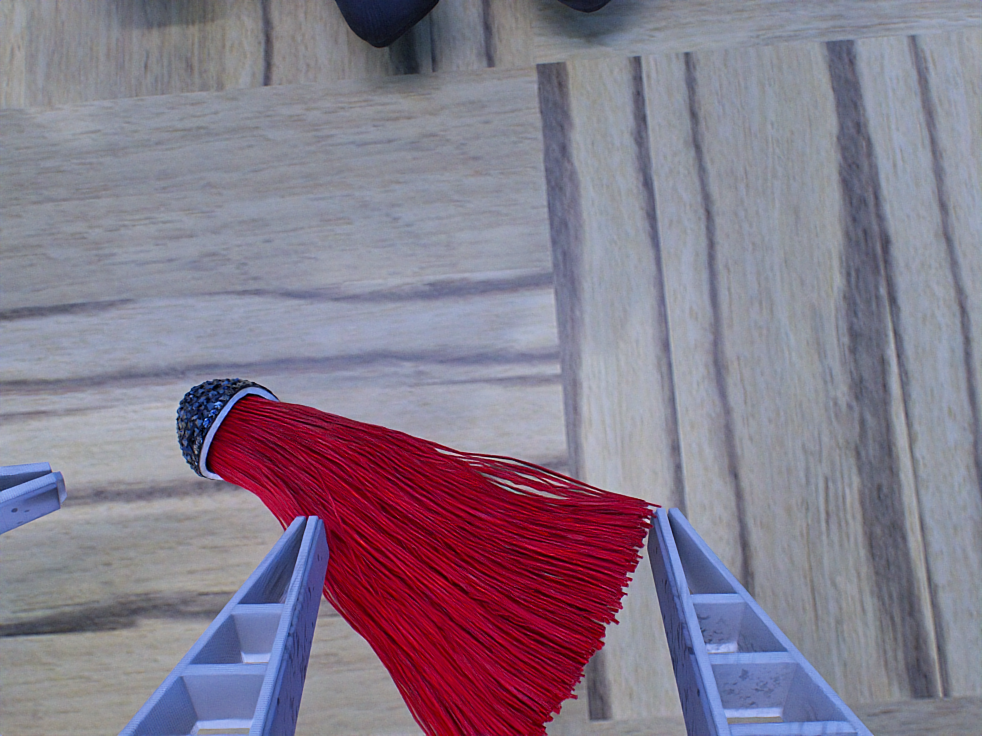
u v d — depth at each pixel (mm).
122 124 216
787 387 200
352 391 203
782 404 199
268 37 218
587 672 192
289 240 209
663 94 212
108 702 195
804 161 208
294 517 174
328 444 176
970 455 196
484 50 215
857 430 198
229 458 179
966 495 195
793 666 129
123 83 217
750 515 196
